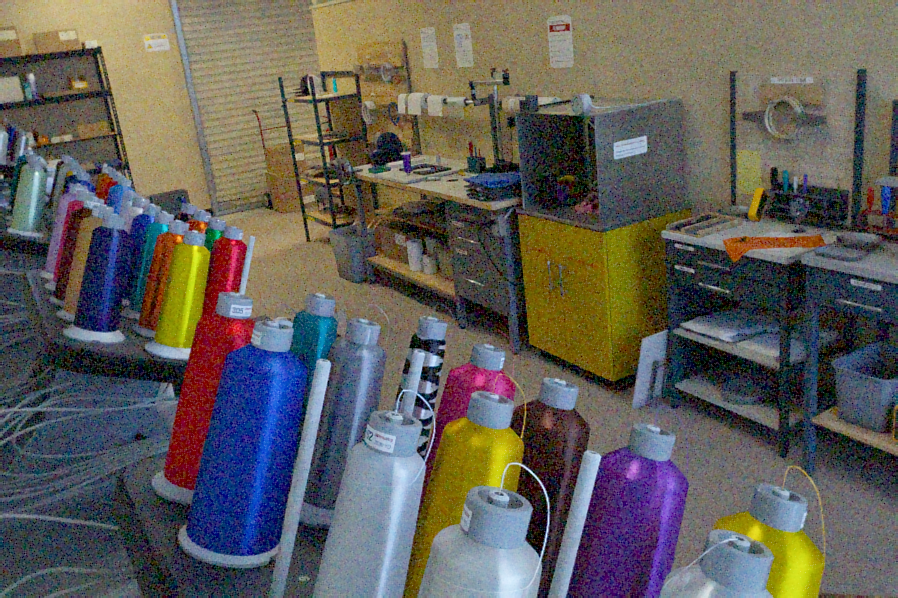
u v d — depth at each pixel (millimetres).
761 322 3597
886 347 3124
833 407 3143
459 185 4908
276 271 6953
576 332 4136
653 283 3987
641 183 3853
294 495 449
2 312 1725
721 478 3232
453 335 5050
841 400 3017
